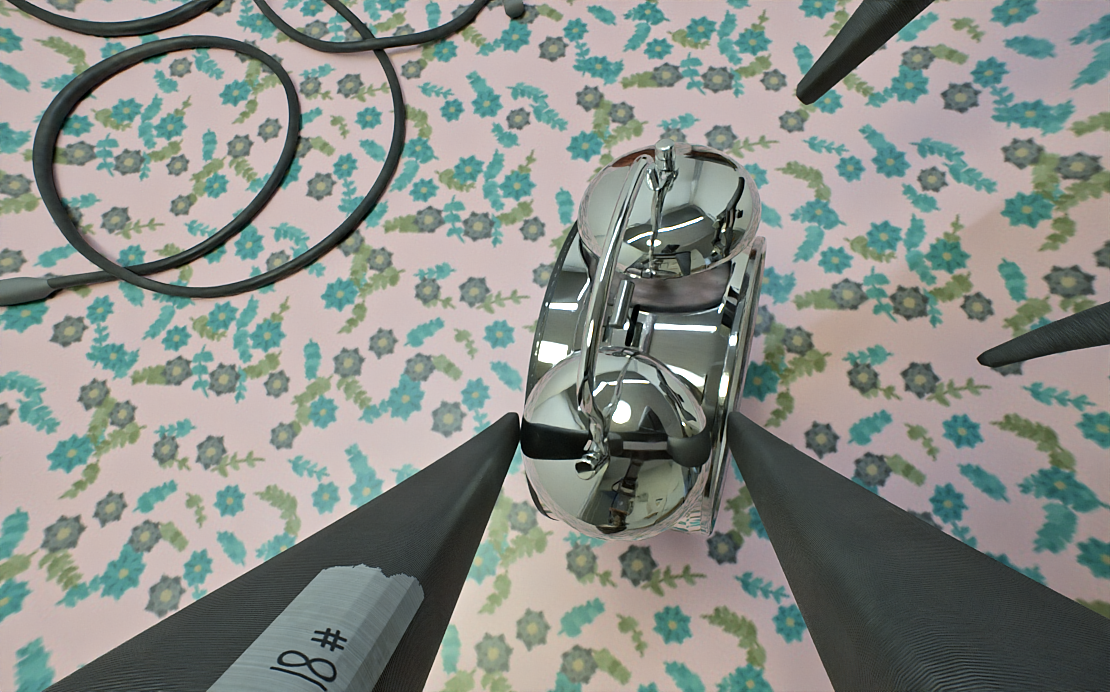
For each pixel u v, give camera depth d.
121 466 0.286
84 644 0.266
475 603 0.253
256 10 0.356
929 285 0.269
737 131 0.300
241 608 0.070
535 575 0.253
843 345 0.265
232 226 0.310
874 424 0.255
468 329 0.287
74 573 0.275
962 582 0.071
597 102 0.314
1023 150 0.281
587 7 0.331
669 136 0.303
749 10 0.319
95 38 0.359
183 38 0.347
